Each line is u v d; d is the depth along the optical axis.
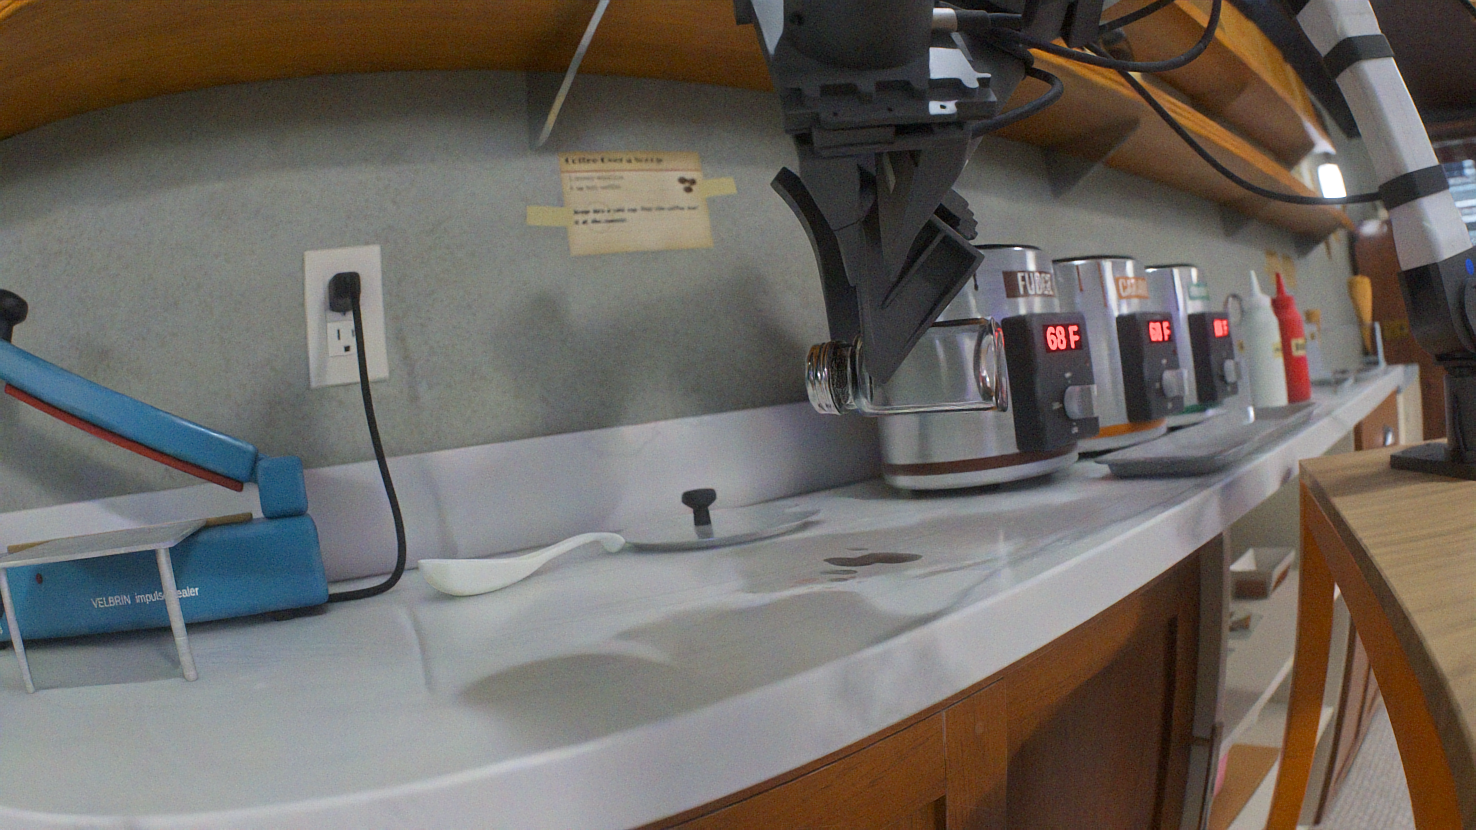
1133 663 0.523
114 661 0.299
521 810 0.204
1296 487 1.031
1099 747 0.497
